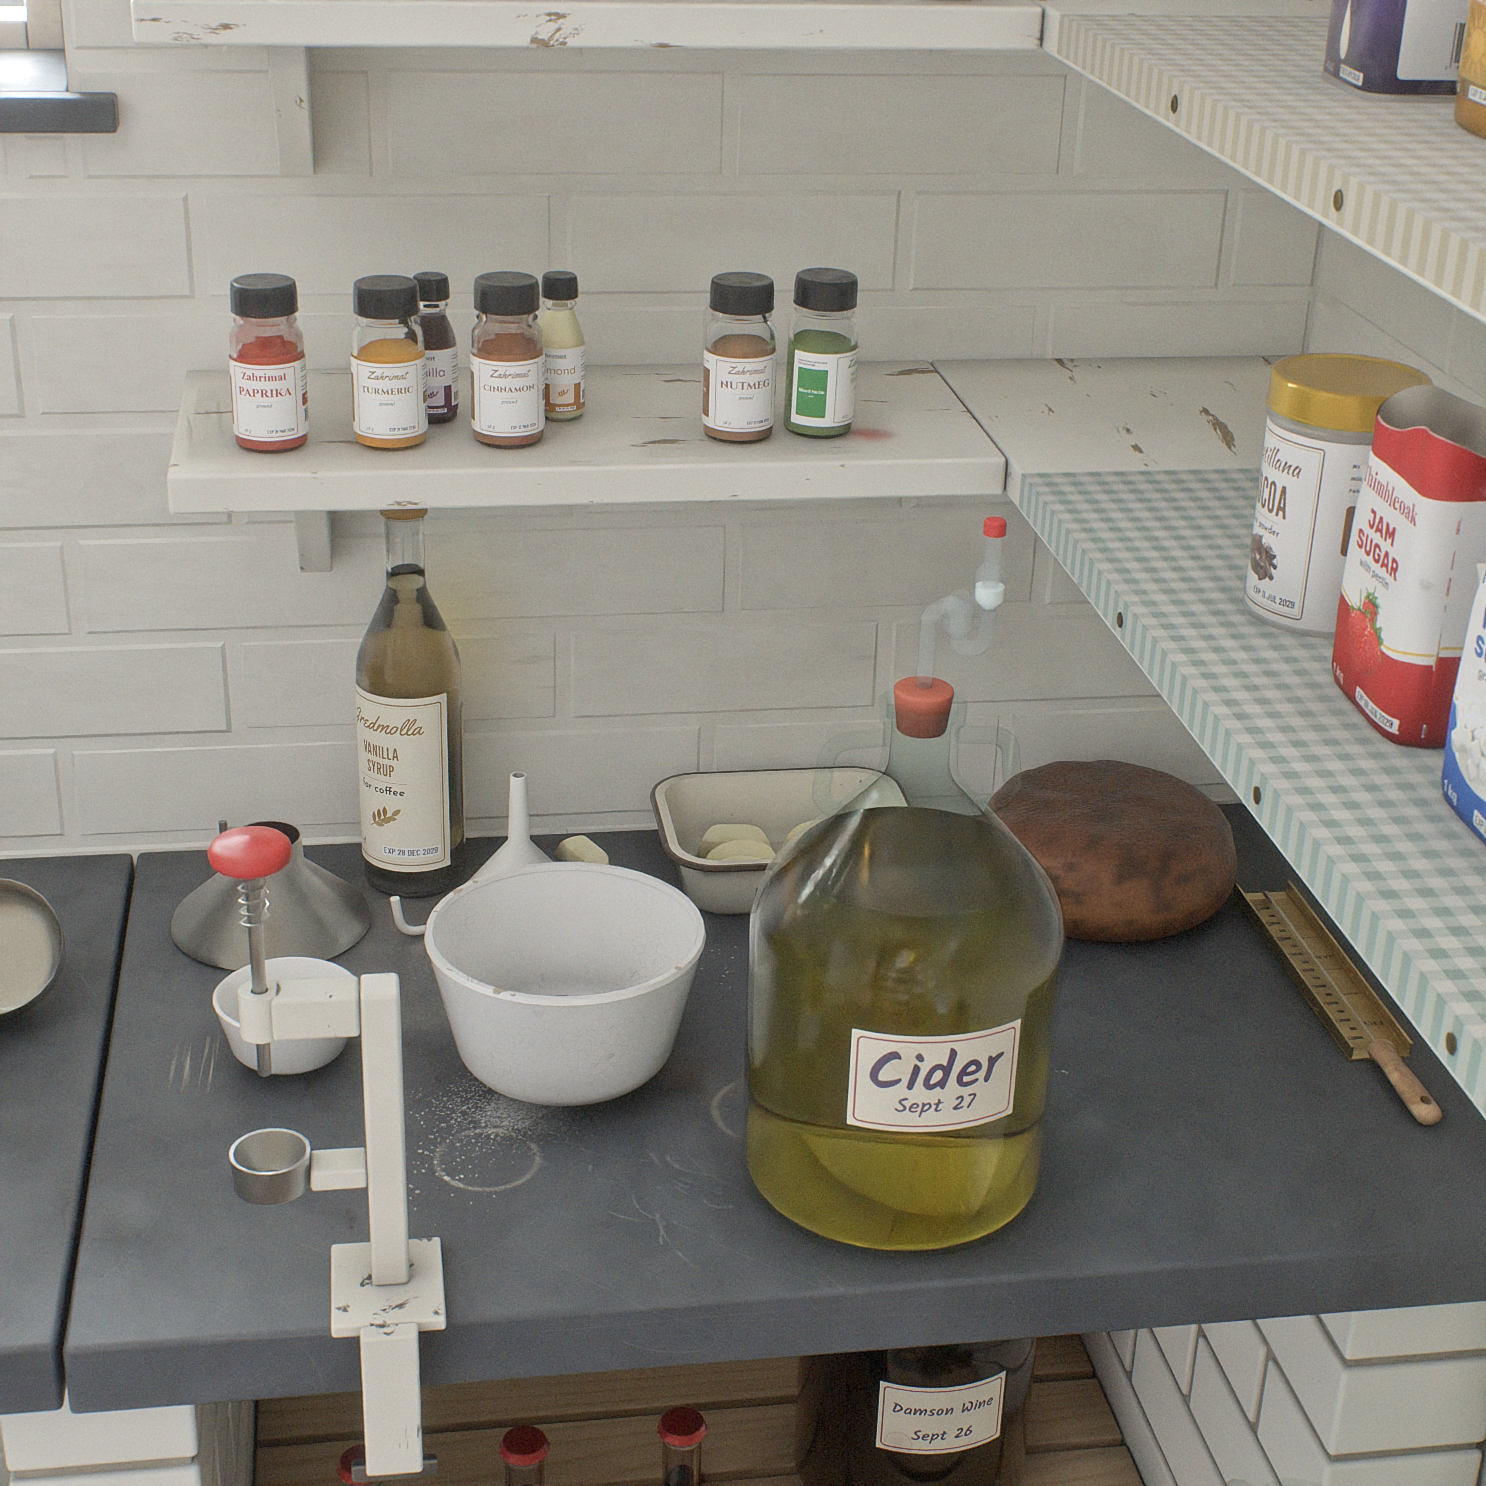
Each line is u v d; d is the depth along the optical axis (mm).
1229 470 1469
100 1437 1318
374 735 1633
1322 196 986
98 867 1714
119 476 1617
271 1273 1303
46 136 1518
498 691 1730
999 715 1804
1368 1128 1464
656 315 1629
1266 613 1241
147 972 1585
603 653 1729
